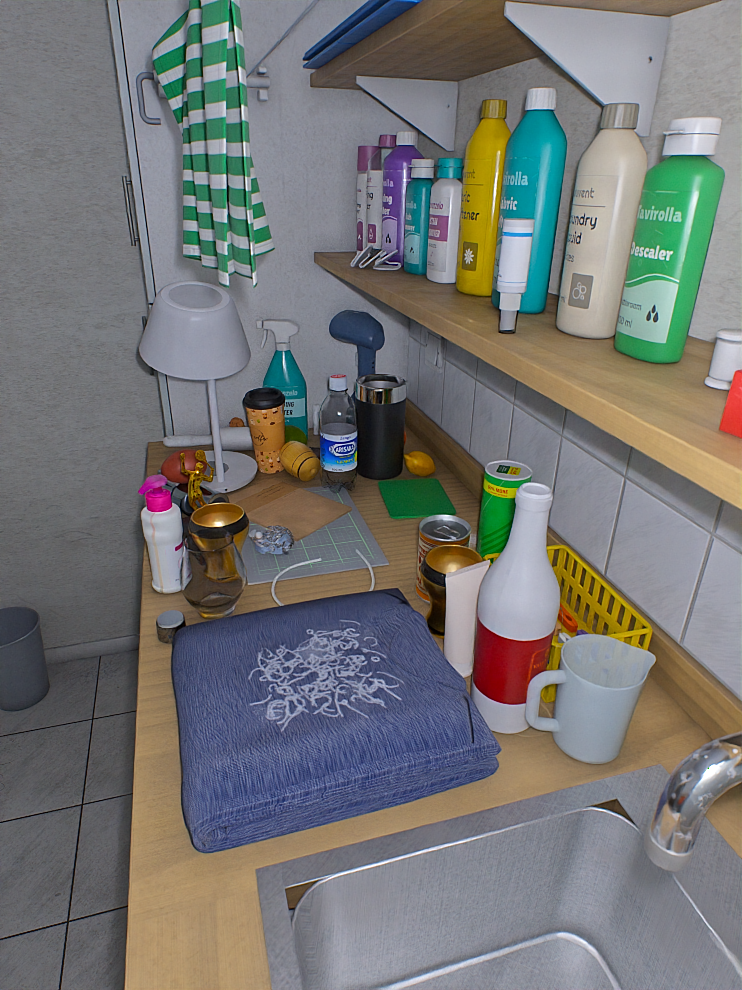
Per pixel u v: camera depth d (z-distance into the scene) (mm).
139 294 1705
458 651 763
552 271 924
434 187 956
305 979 567
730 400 412
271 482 1260
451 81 1128
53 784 1692
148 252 1289
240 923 523
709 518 687
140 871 561
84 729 1861
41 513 1889
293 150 1281
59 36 1430
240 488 1247
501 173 812
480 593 661
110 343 1738
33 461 1817
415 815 614
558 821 619
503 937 673
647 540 787
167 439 1381
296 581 965
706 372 552
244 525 917
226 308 1103
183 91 728
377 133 1310
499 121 811
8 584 1956
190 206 701
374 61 948
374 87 1098
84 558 1988
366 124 1297
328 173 1317
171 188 1250
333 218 1357
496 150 801
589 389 501
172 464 1084
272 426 1251
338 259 1255
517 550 622
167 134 1210
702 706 712
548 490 605
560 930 694
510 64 953
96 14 1432
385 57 915
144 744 686
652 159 713
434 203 961
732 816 619
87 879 1467
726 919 530
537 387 564
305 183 1313
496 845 606
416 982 651
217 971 492
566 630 865
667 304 549
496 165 808
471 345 682
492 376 1133
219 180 524
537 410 1000
